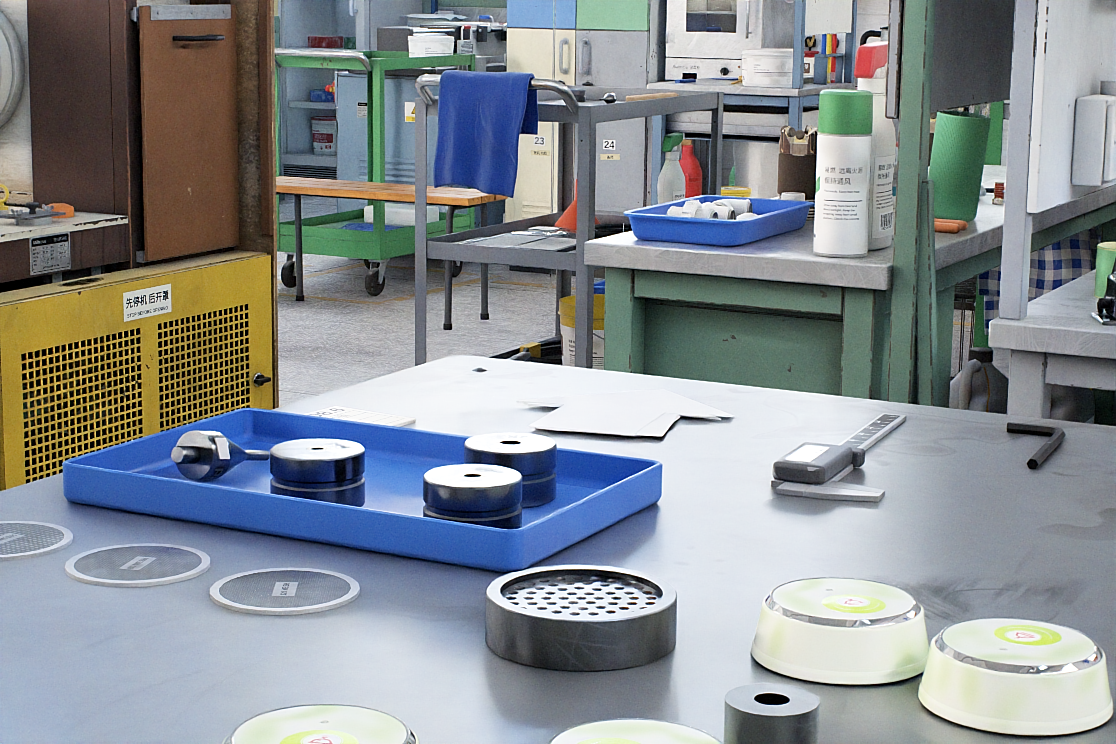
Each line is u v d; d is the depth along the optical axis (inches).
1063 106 92.25
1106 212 138.33
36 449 134.21
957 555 40.73
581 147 176.37
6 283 142.37
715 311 103.54
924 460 48.74
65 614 36.26
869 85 100.88
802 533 42.19
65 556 39.83
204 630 35.49
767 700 23.57
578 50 305.13
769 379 102.76
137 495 42.81
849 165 97.80
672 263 101.43
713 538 41.73
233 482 45.27
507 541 38.85
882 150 100.77
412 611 36.70
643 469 44.71
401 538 39.93
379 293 291.04
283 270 295.53
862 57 100.22
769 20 296.49
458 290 297.19
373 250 288.13
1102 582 39.04
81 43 145.13
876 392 99.27
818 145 98.67
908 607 33.90
